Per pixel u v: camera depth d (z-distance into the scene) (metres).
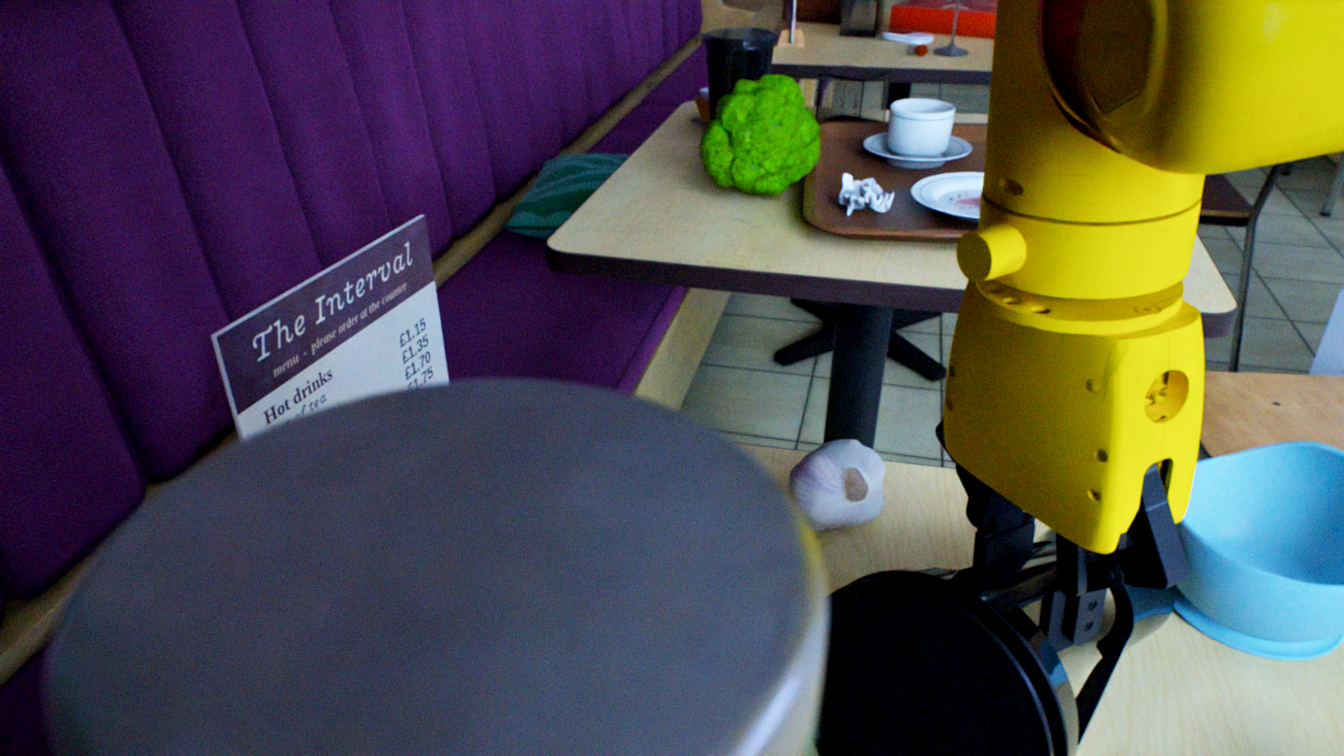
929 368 2.266
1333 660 0.514
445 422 0.113
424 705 0.076
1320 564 0.556
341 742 0.073
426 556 0.092
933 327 2.527
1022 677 0.363
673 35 3.194
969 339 0.410
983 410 0.413
